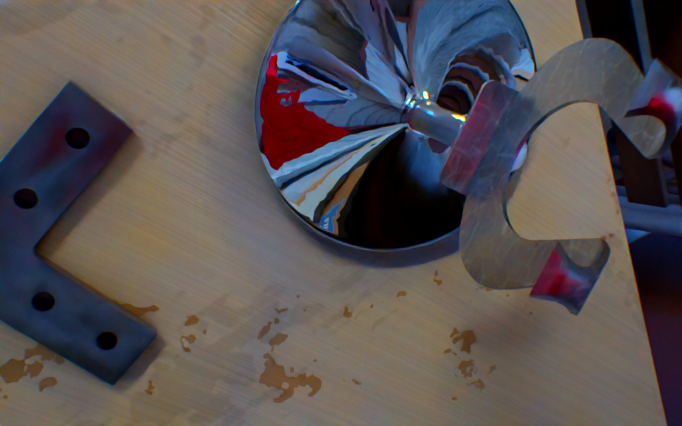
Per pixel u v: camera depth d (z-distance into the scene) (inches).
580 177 8.95
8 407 7.59
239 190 7.67
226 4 7.09
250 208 7.77
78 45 6.79
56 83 6.83
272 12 7.24
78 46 6.79
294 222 7.97
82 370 7.72
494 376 9.45
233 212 7.72
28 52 6.68
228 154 7.52
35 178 6.84
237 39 7.22
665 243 35.54
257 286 8.05
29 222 6.94
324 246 8.16
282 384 8.51
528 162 8.66
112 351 7.57
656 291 32.94
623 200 30.83
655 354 29.89
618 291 9.67
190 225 7.62
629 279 9.67
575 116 8.68
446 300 8.88
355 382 8.82
